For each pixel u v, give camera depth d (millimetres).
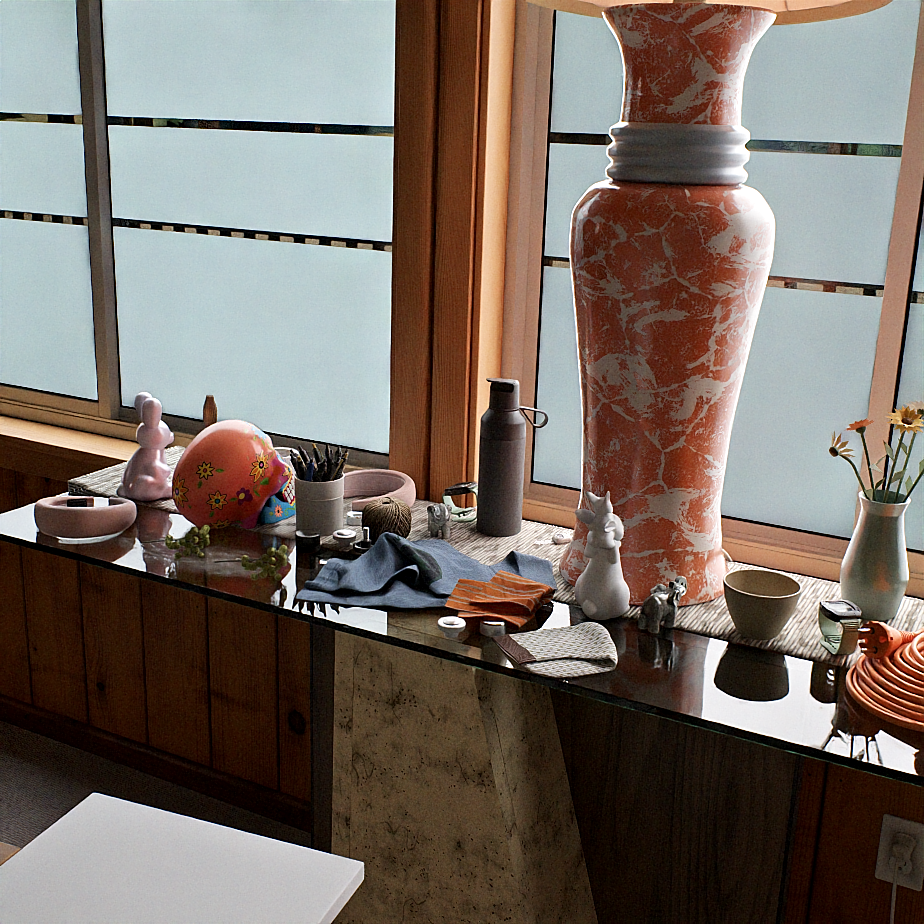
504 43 1896
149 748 2602
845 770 1850
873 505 1577
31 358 2660
